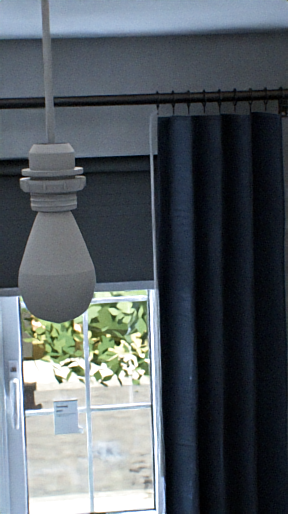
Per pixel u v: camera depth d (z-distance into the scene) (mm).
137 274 3163
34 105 2824
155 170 3135
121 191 3129
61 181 828
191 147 2834
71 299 838
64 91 2940
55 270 833
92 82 2945
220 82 2988
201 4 1832
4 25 2271
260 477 3109
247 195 2876
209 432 3007
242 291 2941
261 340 3046
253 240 2906
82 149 2966
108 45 2937
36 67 2922
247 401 2966
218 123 2833
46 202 836
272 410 3043
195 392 2924
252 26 2627
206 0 1747
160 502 3356
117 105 2859
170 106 2980
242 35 2978
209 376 2980
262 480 3107
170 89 2974
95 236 3133
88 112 2955
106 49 2938
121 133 2974
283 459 3017
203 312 2984
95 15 2029
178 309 2933
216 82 2987
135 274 3163
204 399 3026
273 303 2982
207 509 3059
